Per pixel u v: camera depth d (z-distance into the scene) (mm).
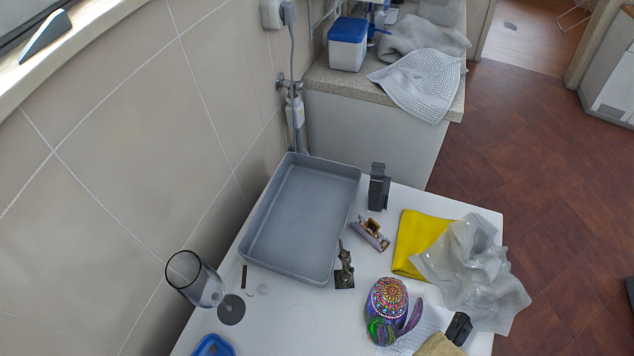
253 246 594
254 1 579
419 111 811
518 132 1889
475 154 1792
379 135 960
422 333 463
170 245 527
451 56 869
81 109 304
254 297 528
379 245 552
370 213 627
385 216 620
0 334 229
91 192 343
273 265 565
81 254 339
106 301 393
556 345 1021
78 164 316
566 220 1421
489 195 1590
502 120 1975
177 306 584
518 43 2706
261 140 778
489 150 1804
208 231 642
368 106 892
